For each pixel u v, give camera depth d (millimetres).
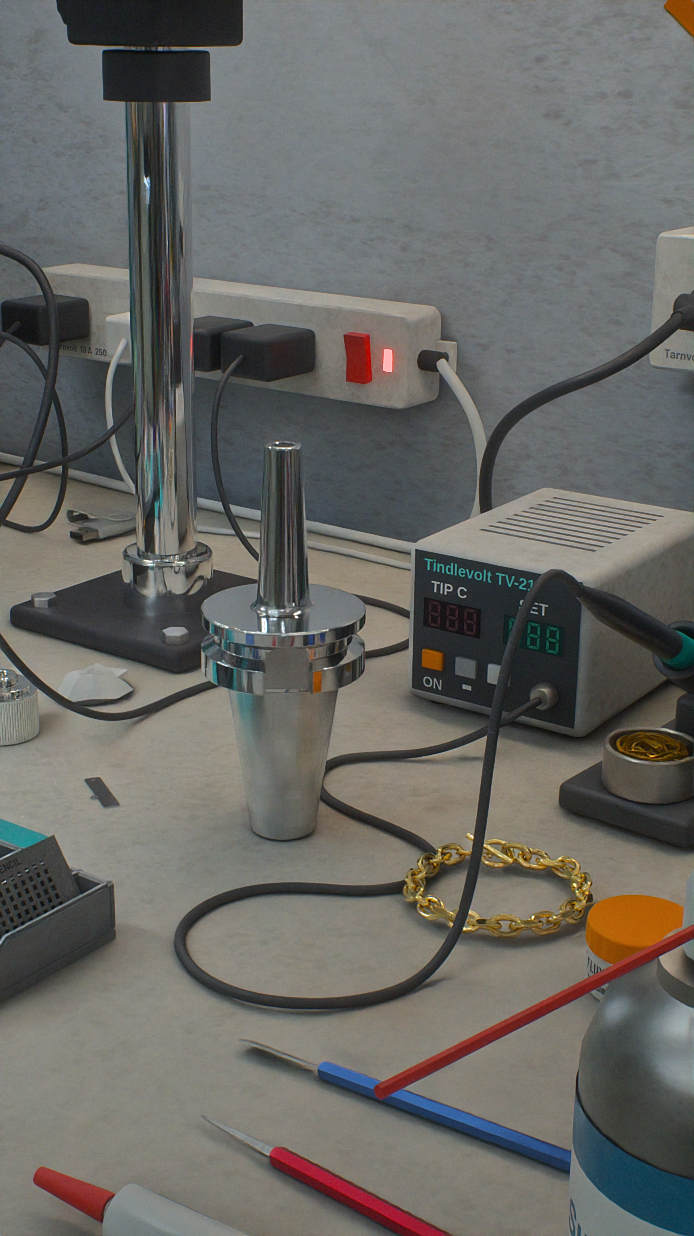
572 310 972
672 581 825
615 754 693
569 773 753
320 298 1044
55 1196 468
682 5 889
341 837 691
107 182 1153
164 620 901
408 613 944
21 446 1267
